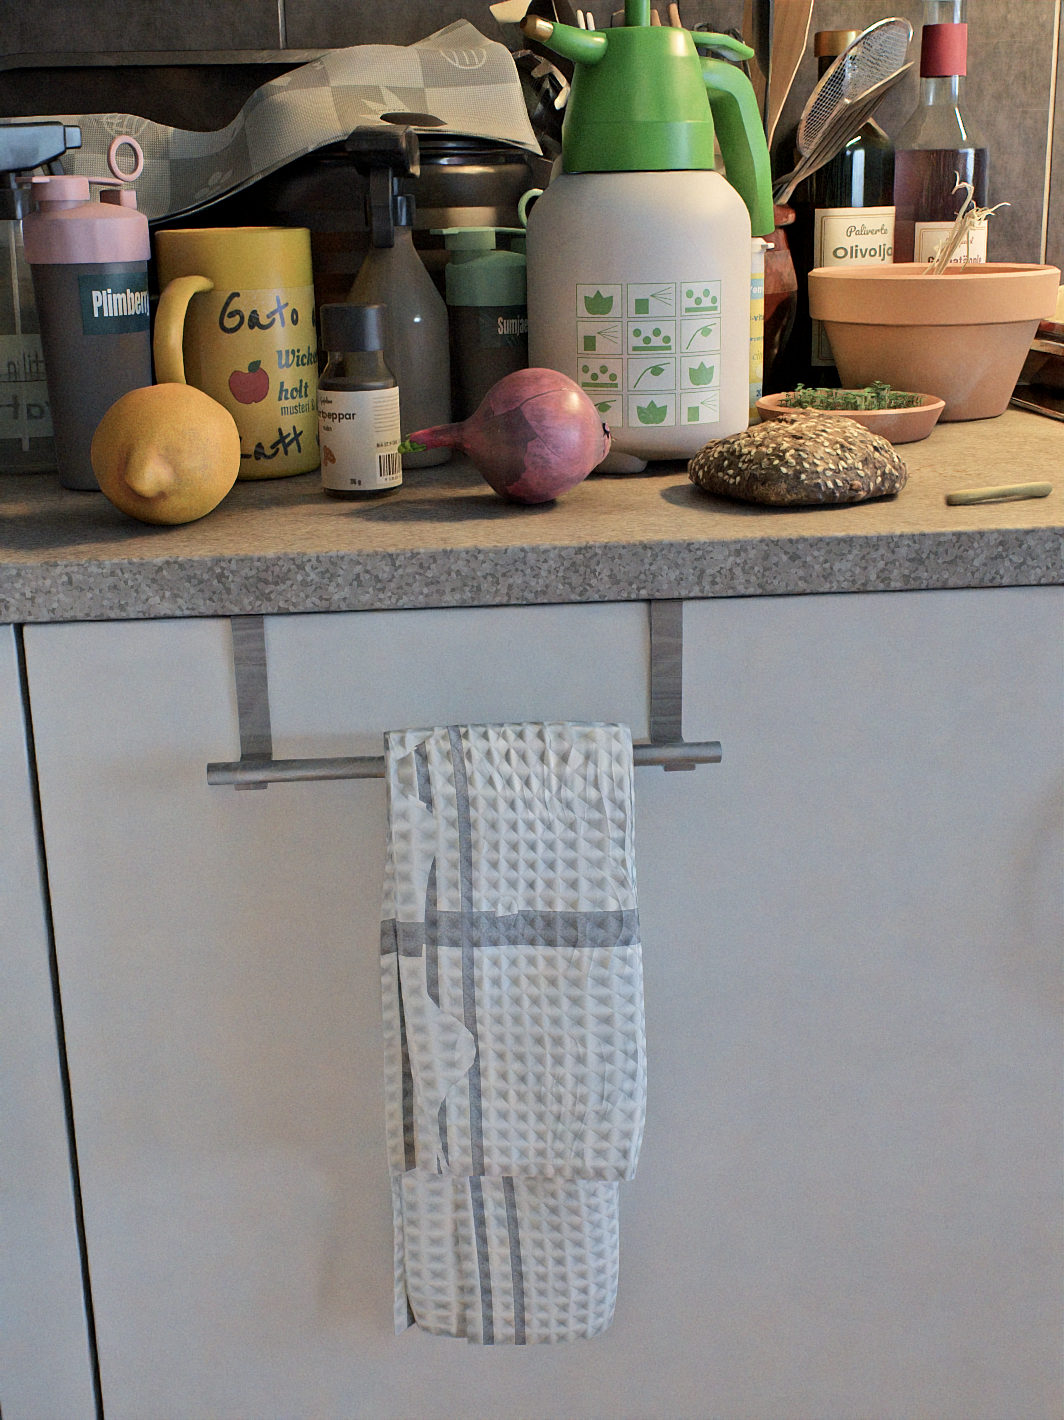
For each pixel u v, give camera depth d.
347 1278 1.002
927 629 0.921
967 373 1.237
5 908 0.926
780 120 1.420
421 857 0.852
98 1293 0.992
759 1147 0.999
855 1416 1.054
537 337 1.070
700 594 0.882
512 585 0.874
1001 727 0.940
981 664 0.929
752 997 0.972
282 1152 0.977
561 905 0.864
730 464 0.955
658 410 1.042
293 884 0.934
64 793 0.911
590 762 0.861
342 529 0.915
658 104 1.019
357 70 1.182
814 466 0.934
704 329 1.038
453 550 0.867
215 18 1.367
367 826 0.928
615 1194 0.954
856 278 1.224
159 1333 1.002
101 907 0.929
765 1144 0.998
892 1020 0.983
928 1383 1.051
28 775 0.908
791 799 0.942
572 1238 0.946
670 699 0.919
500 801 0.850
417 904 0.857
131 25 1.364
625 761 0.863
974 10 1.408
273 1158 0.977
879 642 0.921
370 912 0.942
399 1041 0.889
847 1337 1.038
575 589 0.877
